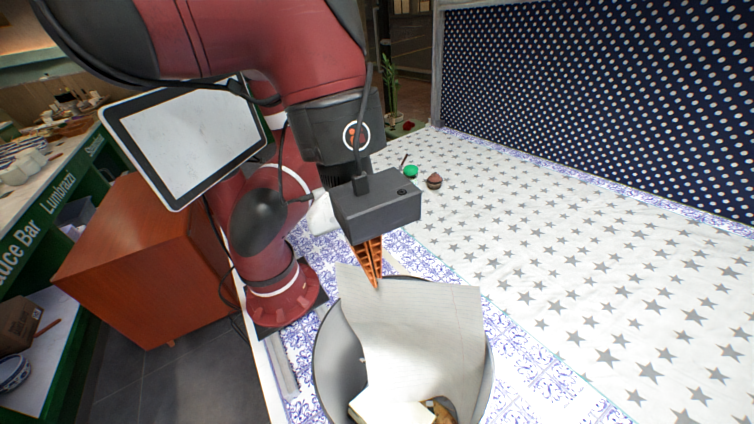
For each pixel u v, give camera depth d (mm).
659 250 734
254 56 200
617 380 523
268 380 619
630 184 945
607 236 796
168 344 1623
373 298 365
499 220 912
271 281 620
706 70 705
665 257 715
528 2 977
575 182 1012
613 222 834
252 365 1452
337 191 223
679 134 794
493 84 1223
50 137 2560
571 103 995
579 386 525
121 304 1219
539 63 1029
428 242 880
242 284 858
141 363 1552
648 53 779
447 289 304
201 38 171
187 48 171
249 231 487
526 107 1140
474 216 945
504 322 643
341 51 209
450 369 422
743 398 477
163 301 1303
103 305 1186
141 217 1335
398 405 433
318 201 278
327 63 207
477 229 894
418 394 453
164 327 1386
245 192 500
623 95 863
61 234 1721
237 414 1279
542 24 969
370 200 208
